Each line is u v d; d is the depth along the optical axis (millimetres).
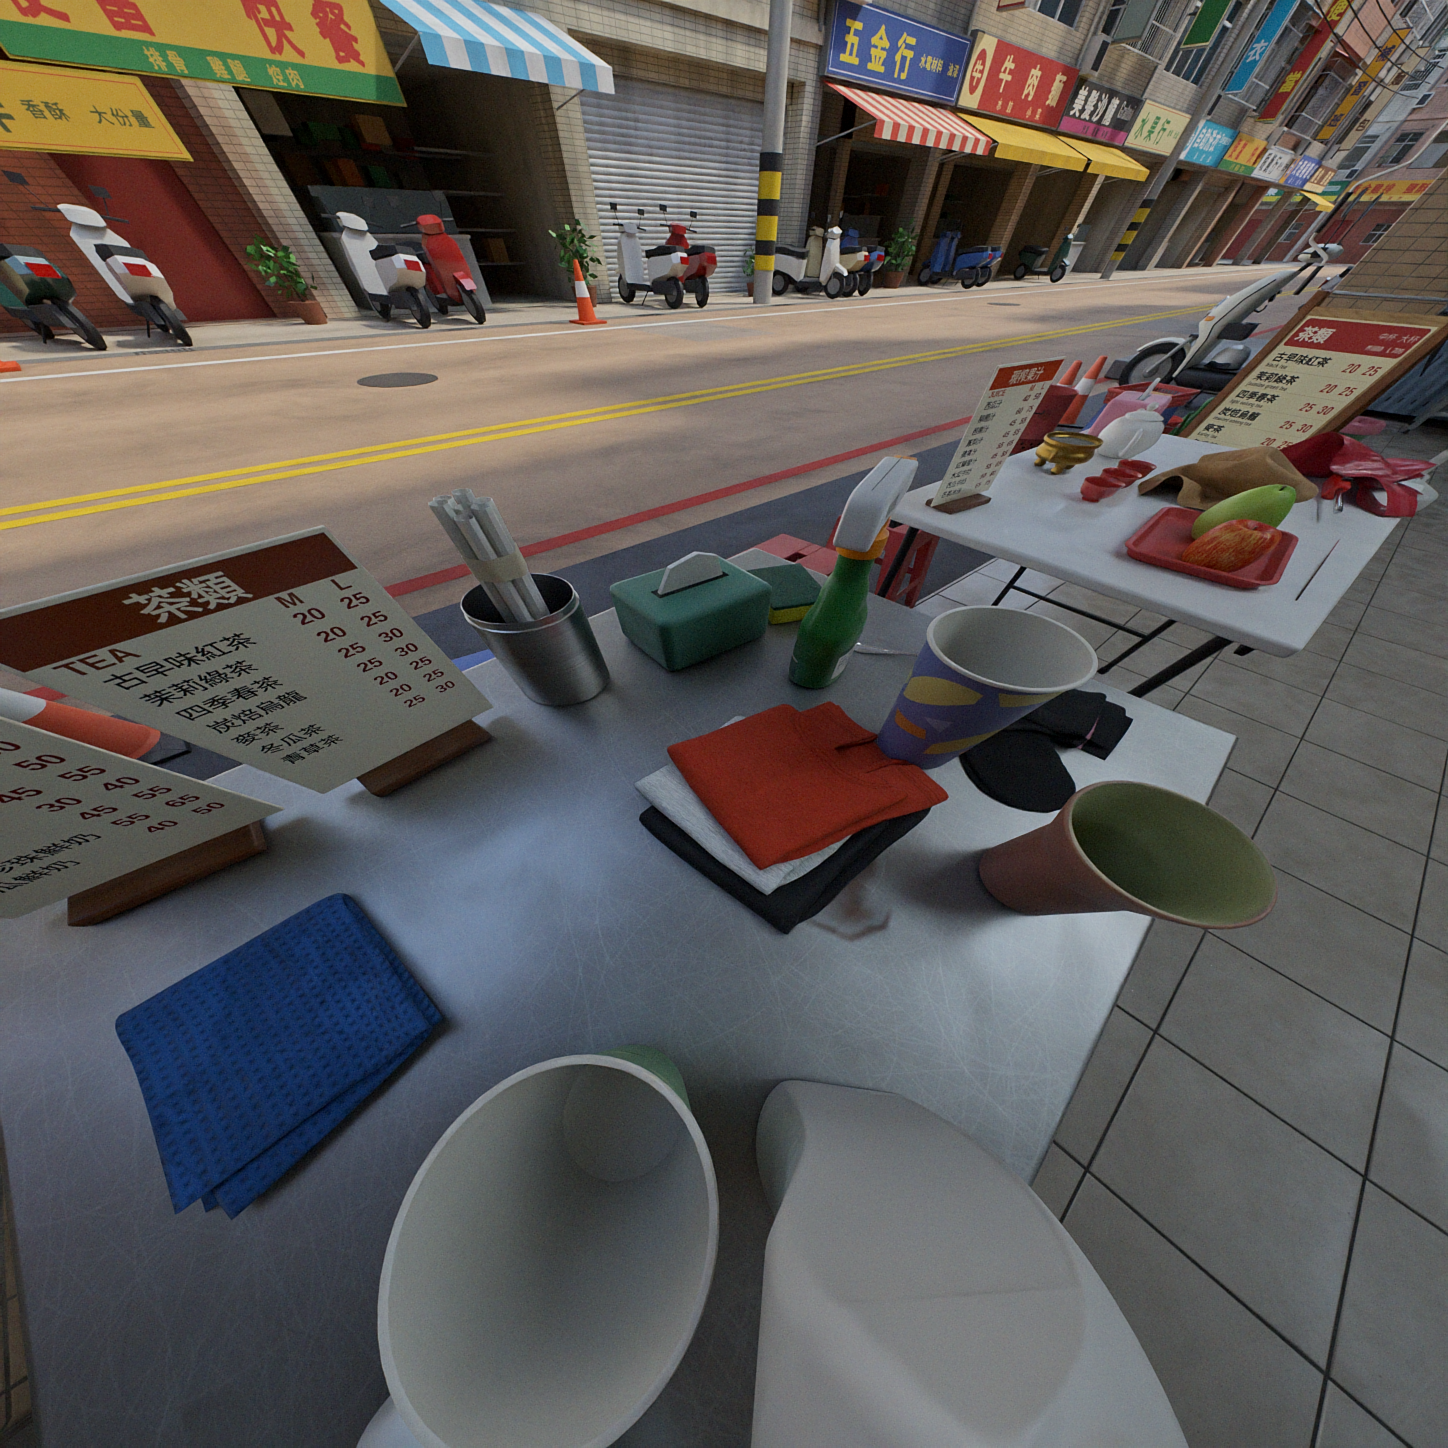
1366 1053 778
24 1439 512
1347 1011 821
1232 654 1520
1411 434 3316
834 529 1325
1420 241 1962
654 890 301
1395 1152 694
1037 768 371
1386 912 943
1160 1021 806
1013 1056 244
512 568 301
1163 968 863
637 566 1844
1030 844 259
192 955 270
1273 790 1148
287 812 336
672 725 401
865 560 316
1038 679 293
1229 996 833
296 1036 235
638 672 447
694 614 390
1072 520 704
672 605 394
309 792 348
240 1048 231
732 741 360
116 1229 197
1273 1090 742
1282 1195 661
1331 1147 696
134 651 208
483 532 277
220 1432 164
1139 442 857
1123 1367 83
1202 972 860
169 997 244
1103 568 603
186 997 244
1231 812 1101
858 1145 159
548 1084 195
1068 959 277
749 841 288
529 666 355
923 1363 74
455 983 262
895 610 528
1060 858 224
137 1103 225
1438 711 1352
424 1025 234
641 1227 172
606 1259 161
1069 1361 78
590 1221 180
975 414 581
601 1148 212
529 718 403
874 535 276
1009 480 813
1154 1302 592
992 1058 243
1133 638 1572
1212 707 1347
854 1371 74
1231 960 875
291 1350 177
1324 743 1257
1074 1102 727
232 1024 238
